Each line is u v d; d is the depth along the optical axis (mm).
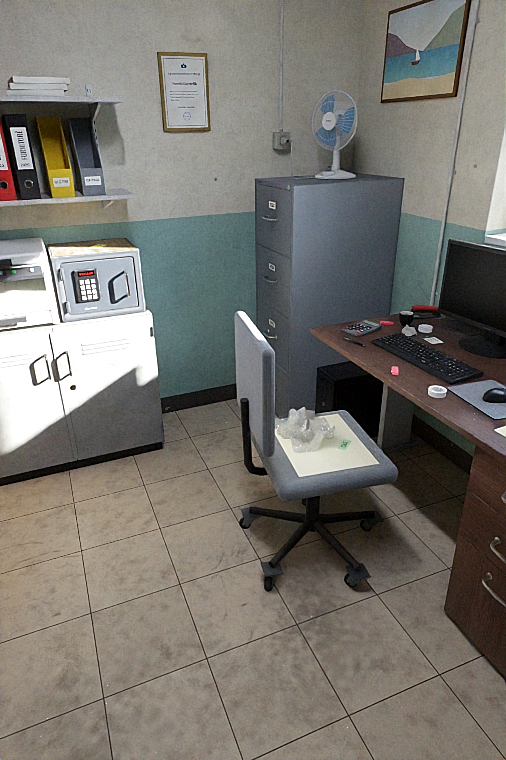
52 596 1952
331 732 1499
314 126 2832
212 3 2428
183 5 2389
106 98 2153
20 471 2530
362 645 1742
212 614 1862
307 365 2851
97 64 2353
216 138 2666
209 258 2902
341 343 2165
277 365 2973
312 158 2898
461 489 2466
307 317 2727
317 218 2524
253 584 1979
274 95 2690
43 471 2619
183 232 2791
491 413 1611
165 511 2366
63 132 2406
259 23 2534
